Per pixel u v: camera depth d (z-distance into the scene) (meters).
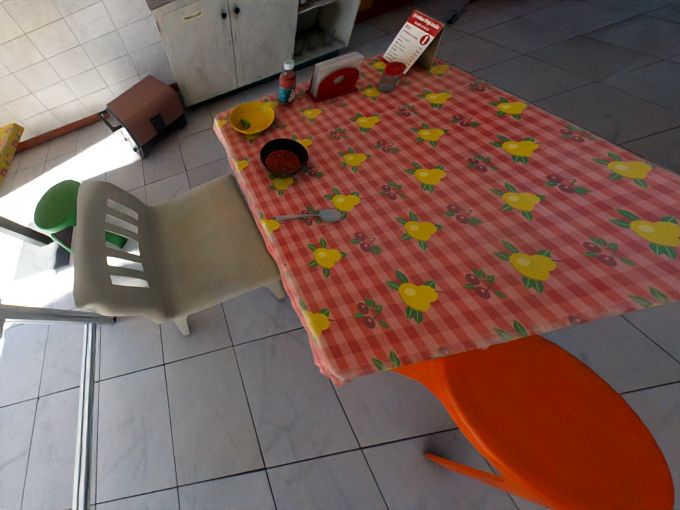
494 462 0.453
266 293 1.070
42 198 1.247
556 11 1.549
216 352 0.994
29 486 0.913
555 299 0.355
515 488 0.453
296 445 0.788
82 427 0.818
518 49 1.458
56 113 2.164
